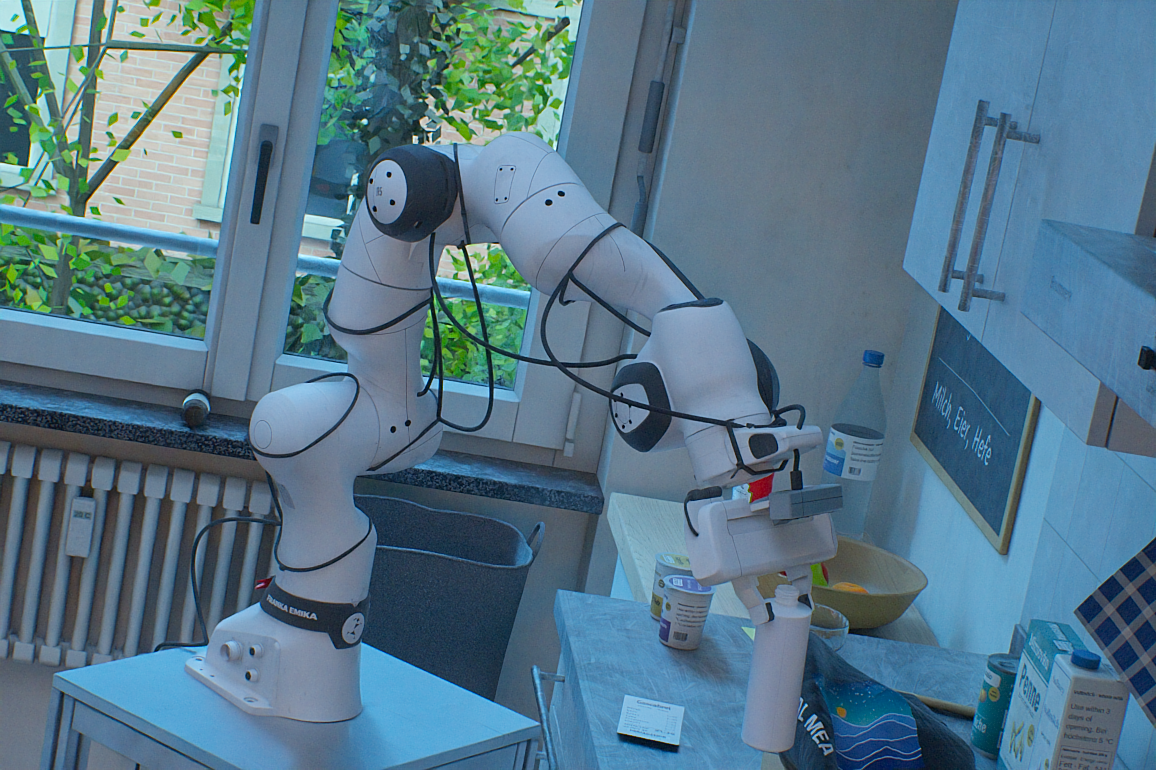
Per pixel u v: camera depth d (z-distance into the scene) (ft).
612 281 8.988
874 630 12.595
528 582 15.243
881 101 14.338
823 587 12.123
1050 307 6.627
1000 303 8.632
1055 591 11.172
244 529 15.032
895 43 14.268
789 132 14.338
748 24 14.180
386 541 14.457
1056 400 7.867
